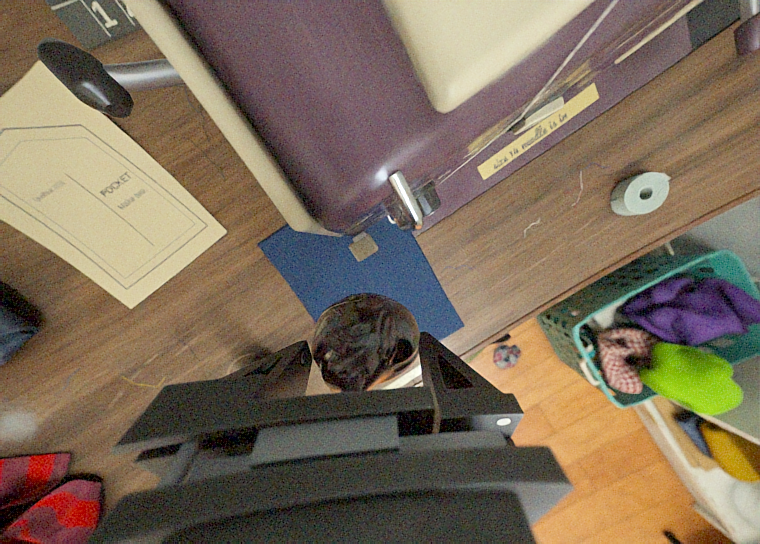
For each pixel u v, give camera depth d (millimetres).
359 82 74
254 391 78
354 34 72
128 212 297
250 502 57
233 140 82
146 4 76
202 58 86
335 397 74
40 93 272
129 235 300
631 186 320
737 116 331
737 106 330
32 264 301
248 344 333
